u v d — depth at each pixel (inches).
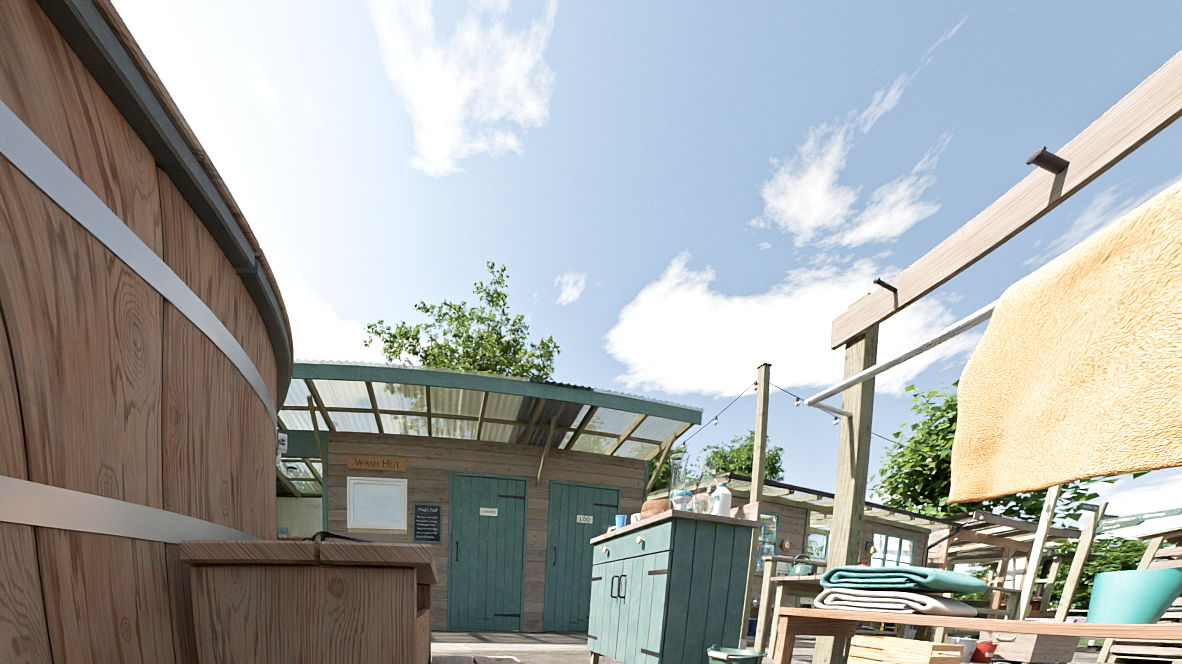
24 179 9.55
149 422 14.07
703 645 66.54
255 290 19.58
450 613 186.41
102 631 13.09
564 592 192.45
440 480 171.83
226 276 17.17
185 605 17.29
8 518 9.72
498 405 152.22
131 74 11.15
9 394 9.44
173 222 13.47
